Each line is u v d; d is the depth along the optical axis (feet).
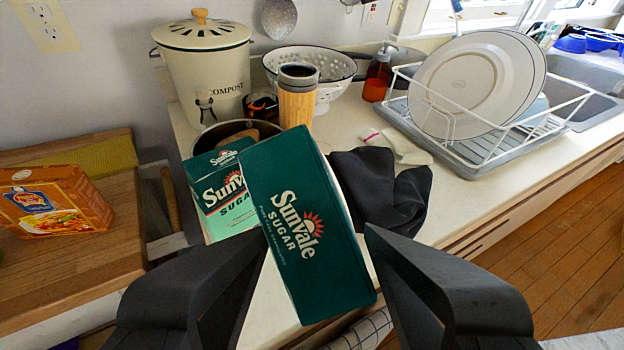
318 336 1.907
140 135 2.432
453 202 1.657
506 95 1.734
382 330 1.949
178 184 3.006
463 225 1.537
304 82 1.566
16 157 1.839
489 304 0.208
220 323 0.318
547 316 4.053
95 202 1.365
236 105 1.939
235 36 1.673
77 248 1.377
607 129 2.507
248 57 1.867
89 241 1.411
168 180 2.126
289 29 2.379
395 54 3.075
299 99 1.639
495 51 1.798
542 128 2.265
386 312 1.998
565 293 4.349
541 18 4.420
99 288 1.258
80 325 1.445
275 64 2.384
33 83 1.833
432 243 1.429
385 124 2.293
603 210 5.844
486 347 0.197
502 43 1.801
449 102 1.783
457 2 3.187
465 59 1.921
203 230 1.381
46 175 1.187
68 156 1.864
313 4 2.439
